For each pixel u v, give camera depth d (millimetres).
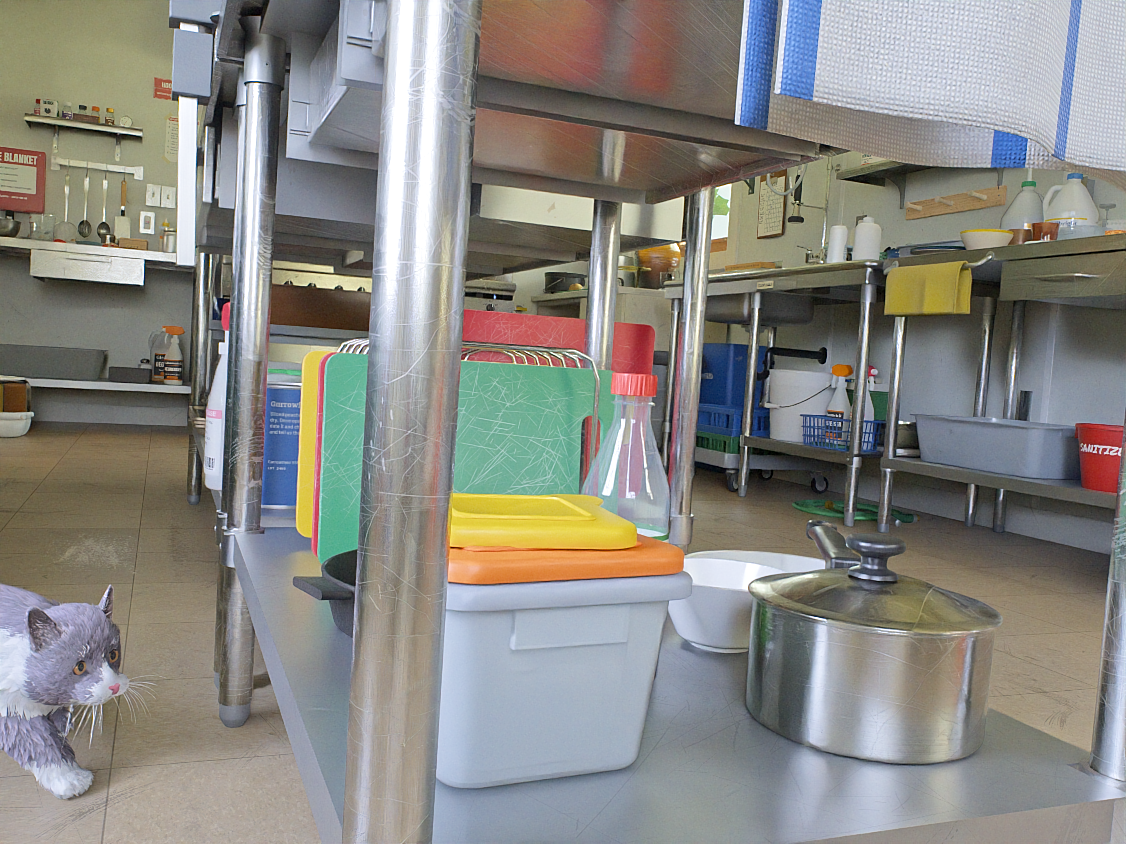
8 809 1011
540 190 1313
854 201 4418
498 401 1074
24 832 967
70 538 2355
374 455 427
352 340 1242
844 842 537
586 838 500
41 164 5168
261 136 1211
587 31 721
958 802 573
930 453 3176
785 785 581
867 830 529
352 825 438
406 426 422
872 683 620
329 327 3219
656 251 5374
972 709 637
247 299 1222
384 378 424
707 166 1162
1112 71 411
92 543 2315
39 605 1078
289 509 1445
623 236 1828
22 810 1011
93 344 5408
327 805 535
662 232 1703
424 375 422
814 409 3777
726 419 4208
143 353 5504
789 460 4196
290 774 1138
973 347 3737
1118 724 615
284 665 739
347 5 824
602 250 1392
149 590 1921
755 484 4539
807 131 396
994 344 3643
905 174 4108
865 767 616
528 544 550
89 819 1001
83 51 5276
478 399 1066
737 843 505
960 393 3789
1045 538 3388
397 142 417
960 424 3044
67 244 4726
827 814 546
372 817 433
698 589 818
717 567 932
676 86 845
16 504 2760
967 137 432
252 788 1095
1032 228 3301
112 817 1009
